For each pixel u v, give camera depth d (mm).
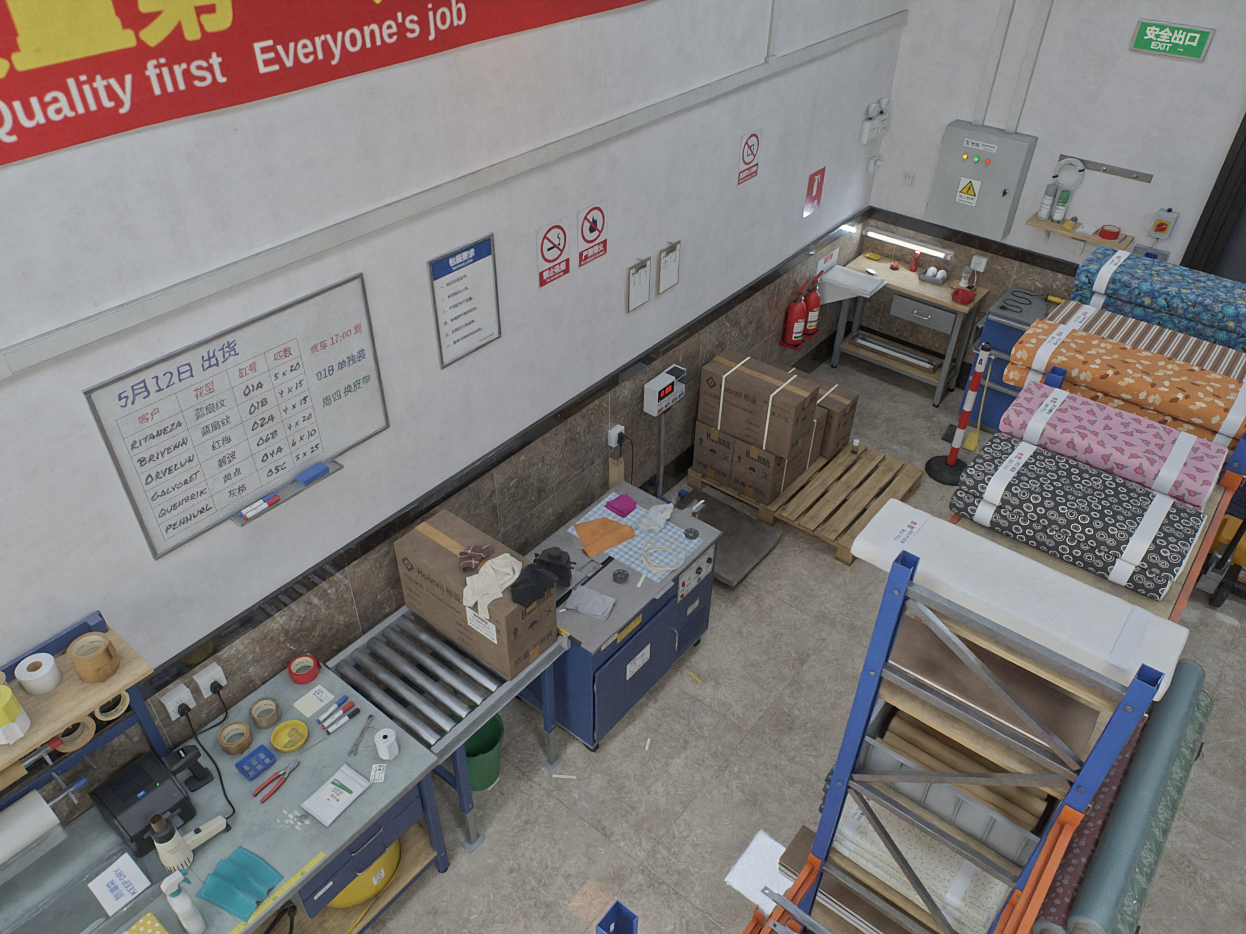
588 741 3878
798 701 4225
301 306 2842
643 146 3906
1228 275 5218
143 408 2561
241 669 3252
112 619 2768
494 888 3509
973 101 5398
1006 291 5806
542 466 4253
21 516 2418
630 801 3809
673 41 3778
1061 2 4873
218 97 2358
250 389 2818
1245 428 2587
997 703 2335
